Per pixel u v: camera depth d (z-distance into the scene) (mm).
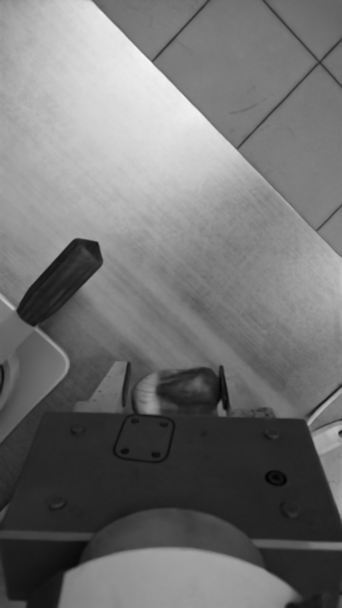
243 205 525
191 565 129
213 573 128
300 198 1372
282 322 544
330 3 1305
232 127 1338
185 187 519
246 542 162
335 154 1359
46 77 499
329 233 1389
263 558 171
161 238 526
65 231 520
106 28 495
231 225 527
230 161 518
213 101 1326
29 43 494
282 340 547
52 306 415
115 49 498
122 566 130
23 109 502
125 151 512
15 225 517
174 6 1290
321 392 557
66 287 411
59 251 523
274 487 190
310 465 201
